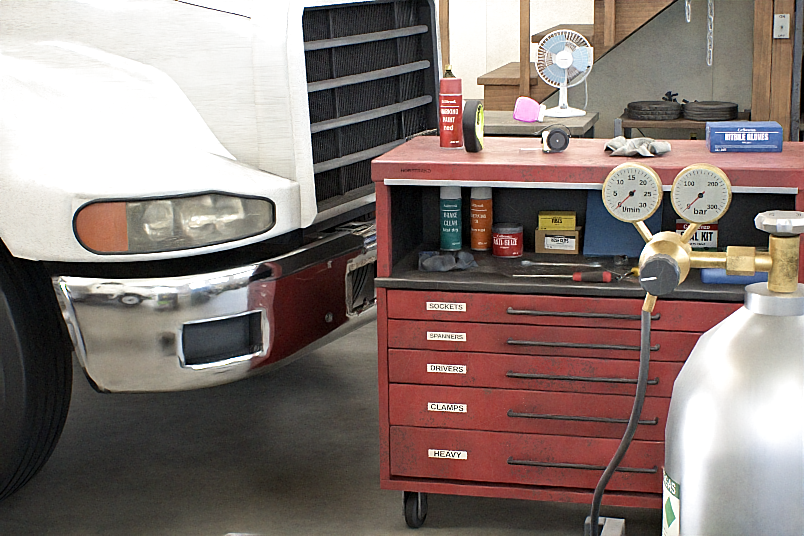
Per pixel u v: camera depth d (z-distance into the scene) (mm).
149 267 5092
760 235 4604
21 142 4159
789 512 1619
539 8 8447
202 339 4200
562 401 4296
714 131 4318
